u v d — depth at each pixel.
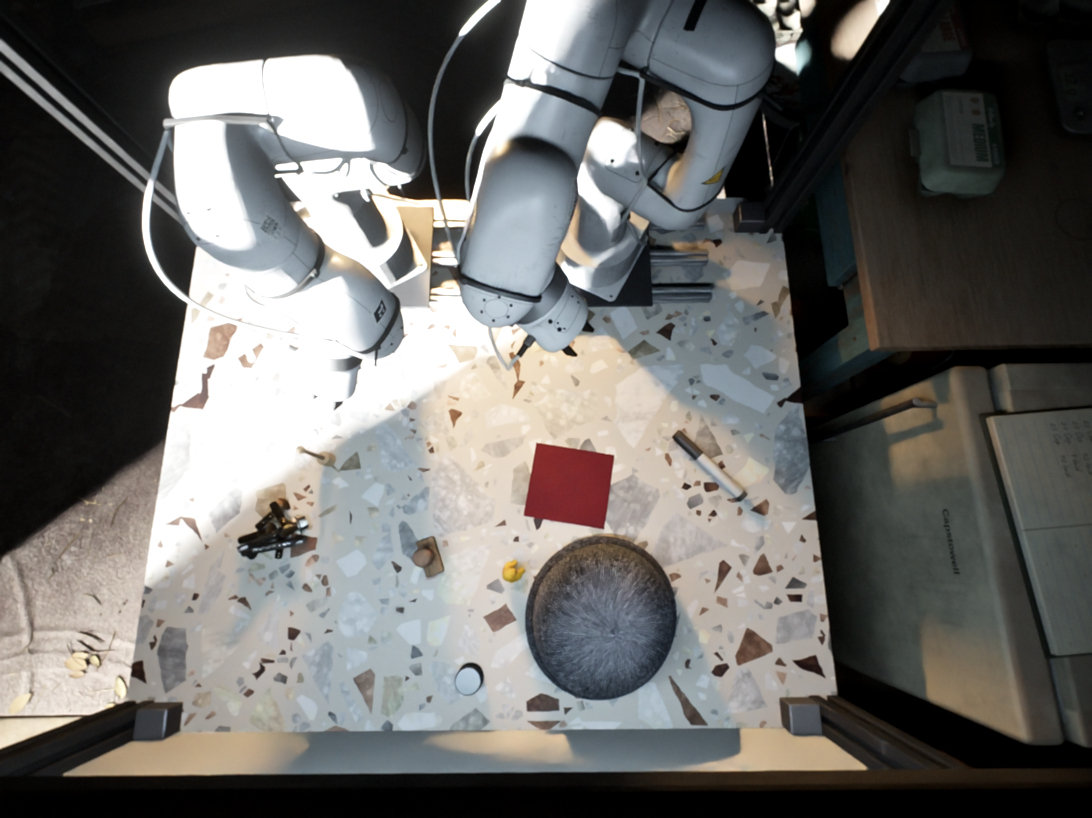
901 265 0.818
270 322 0.917
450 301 0.907
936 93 0.808
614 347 0.904
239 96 0.447
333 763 0.661
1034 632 0.701
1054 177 0.851
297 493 0.851
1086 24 0.919
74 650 1.479
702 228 0.948
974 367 0.787
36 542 1.546
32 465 1.597
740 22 0.433
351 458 0.863
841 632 1.102
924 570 0.852
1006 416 0.748
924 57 0.822
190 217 0.438
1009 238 0.827
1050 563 0.703
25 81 0.625
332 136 0.468
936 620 0.827
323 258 0.537
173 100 0.449
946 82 0.864
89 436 1.616
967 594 0.764
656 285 0.930
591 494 0.848
